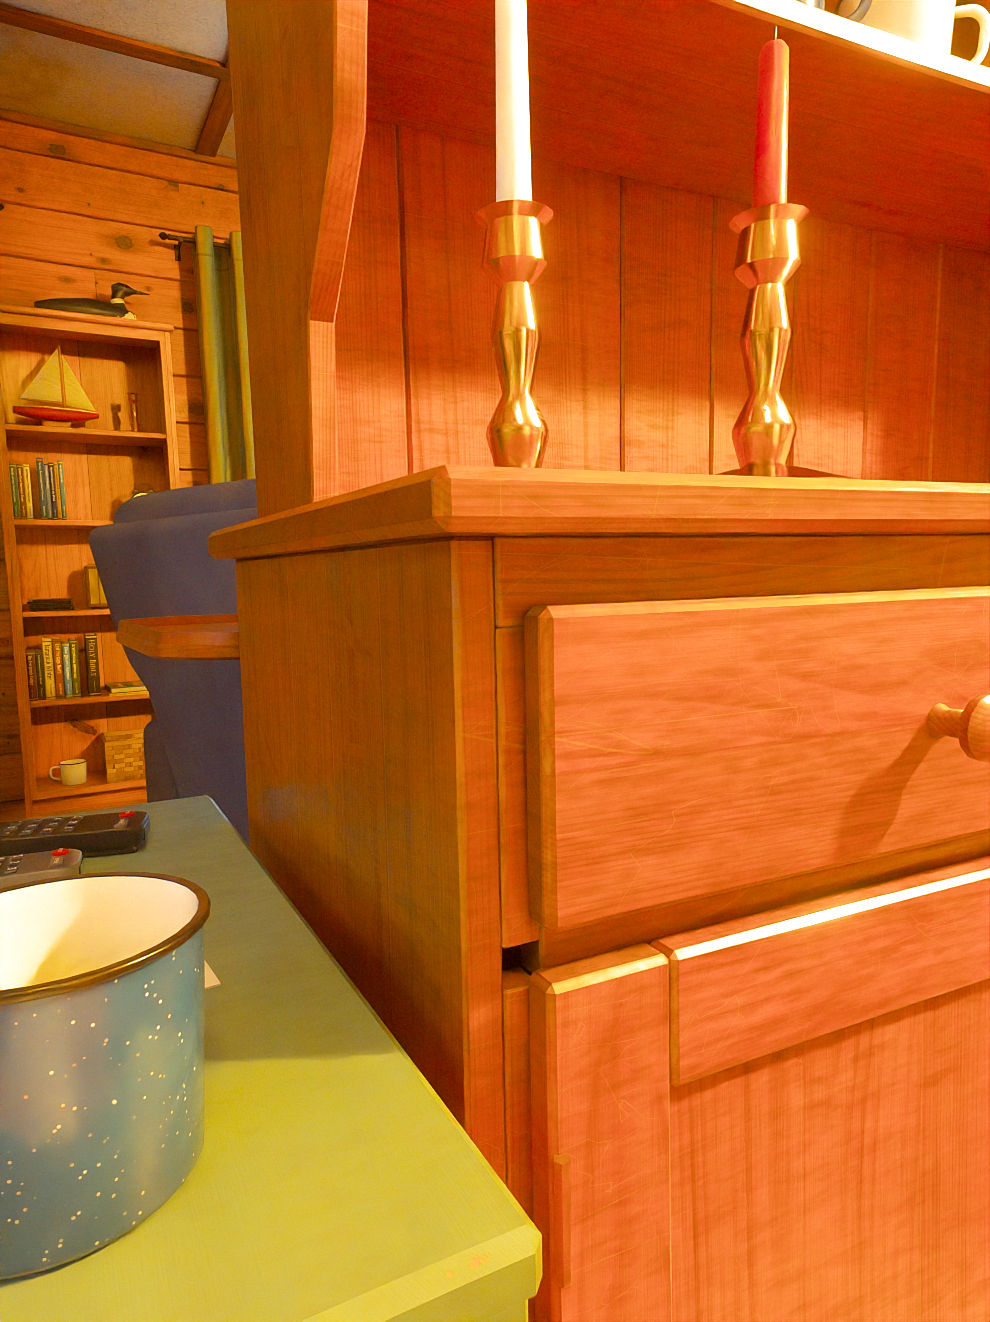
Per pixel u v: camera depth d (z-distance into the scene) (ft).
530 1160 1.188
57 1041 0.753
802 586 1.328
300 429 1.860
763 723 1.228
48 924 0.997
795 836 1.275
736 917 1.325
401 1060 1.088
